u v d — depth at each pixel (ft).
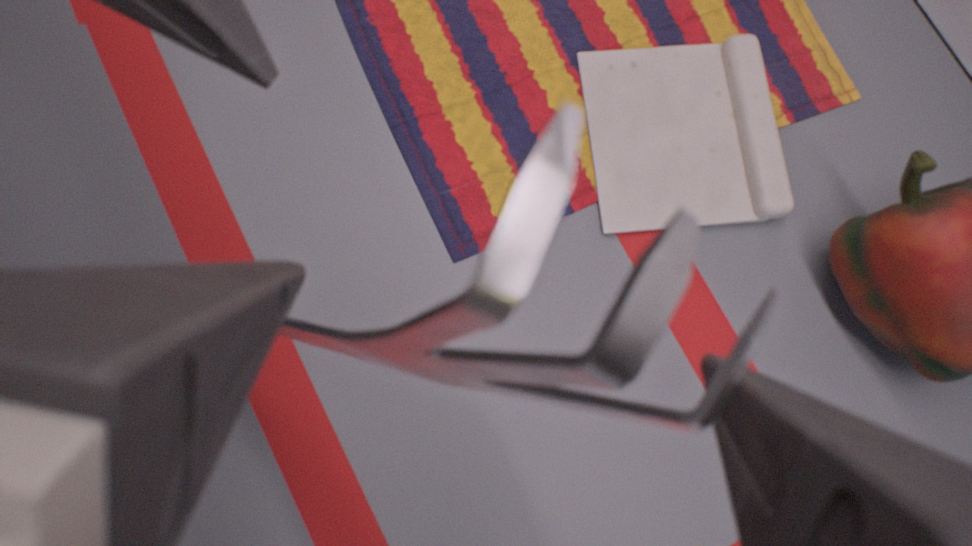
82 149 1.016
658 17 1.139
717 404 0.285
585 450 0.963
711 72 1.102
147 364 0.176
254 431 0.936
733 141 1.074
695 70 1.102
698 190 1.052
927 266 0.842
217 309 0.231
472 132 1.062
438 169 1.042
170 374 0.194
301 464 0.929
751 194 1.046
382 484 0.931
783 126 1.114
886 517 0.204
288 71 1.073
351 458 0.937
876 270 0.901
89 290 0.215
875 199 1.094
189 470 0.232
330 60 1.083
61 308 0.190
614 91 1.088
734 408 0.325
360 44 1.085
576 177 1.056
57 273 0.226
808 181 1.093
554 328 1.003
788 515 0.256
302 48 1.084
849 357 1.025
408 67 1.081
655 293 0.249
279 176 1.029
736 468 0.305
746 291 1.039
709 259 1.047
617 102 1.083
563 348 0.996
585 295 1.018
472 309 0.213
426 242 1.020
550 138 0.209
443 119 1.063
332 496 0.922
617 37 1.123
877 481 0.214
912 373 1.026
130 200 1.003
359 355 0.419
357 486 0.928
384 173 1.042
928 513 0.191
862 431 0.270
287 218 1.014
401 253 1.013
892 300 0.894
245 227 1.006
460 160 1.049
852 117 1.128
